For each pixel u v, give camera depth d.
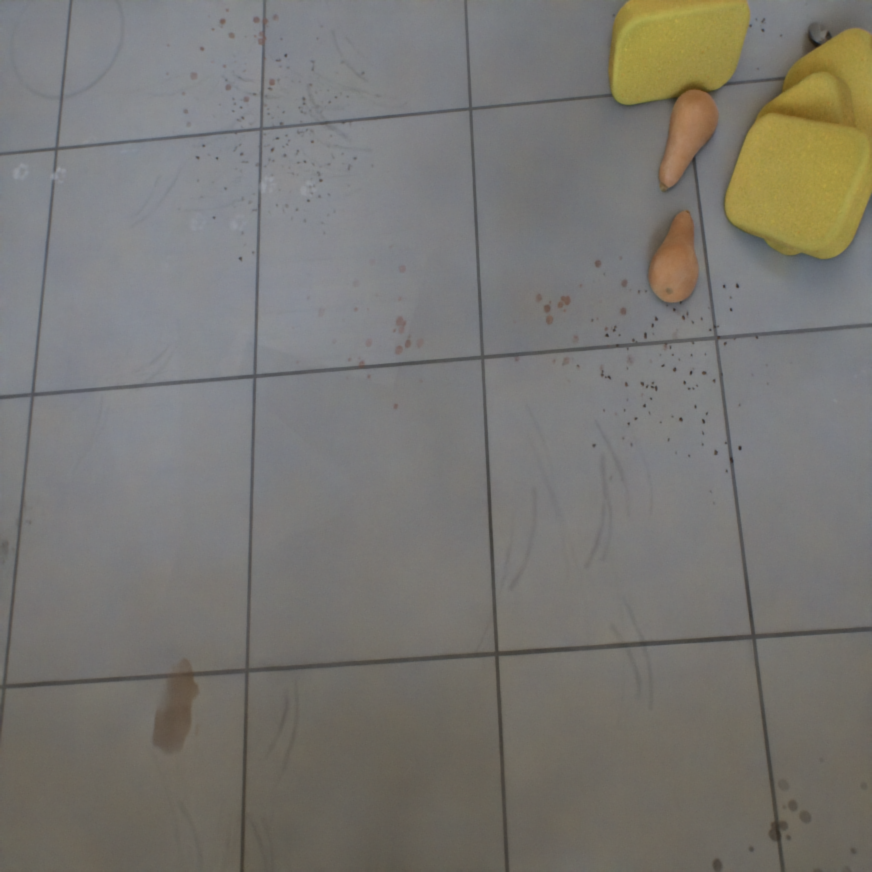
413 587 0.933
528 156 1.062
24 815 0.898
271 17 1.142
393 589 0.934
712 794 0.860
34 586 0.961
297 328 1.022
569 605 0.917
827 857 0.838
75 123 1.119
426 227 1.046
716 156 1.045
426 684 0.906
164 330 1.033
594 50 1.095
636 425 0.964
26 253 1.073
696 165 1.043
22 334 1.044
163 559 0.960
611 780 0.869
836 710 0.873
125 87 1.128
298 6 1.144
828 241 0.872
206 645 0.932
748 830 0.849
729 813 0.854
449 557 0.939
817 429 0.949
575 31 1.105
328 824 0.876
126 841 0.885
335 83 1.108
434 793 0.877
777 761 0.864
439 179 1.062
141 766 0.903
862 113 0.934
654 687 0.890
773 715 0.875
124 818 0.891
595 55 1.093
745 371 0.972
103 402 1.014
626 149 1.055
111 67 1.138
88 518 0.978
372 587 0.936
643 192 1.039
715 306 0.994
